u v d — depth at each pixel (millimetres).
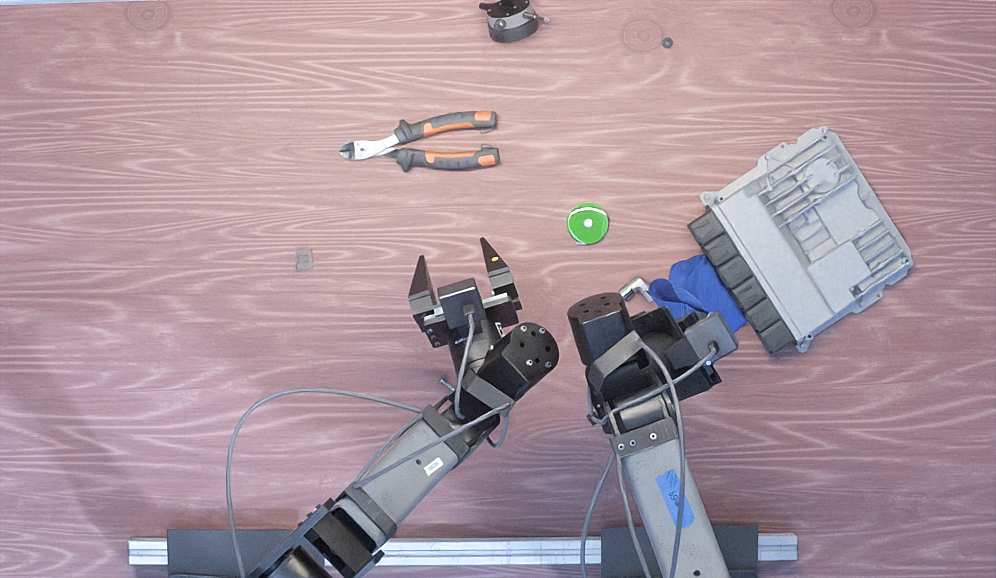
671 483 1720
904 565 2148
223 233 2148
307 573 1733
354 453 2148
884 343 2148
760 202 2108
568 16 2148
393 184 2148
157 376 2148
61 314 2148
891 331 2148
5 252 2148
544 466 2148
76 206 2148
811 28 2148
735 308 2133
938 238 2148
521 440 2148
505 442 2148
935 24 2148
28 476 2148
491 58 2148
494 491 2148
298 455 2148
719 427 2148
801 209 2133
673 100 2148
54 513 2148
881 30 2148
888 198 2148
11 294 2148
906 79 2148
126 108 2148
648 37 2148
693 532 1703
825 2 2148
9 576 2148
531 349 1882
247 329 2148
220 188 2148
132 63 2148
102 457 2148
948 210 2148
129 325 2148
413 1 2148
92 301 2148
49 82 2148
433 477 1829
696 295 2129
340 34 2148
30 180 2148
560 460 2148
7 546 2148
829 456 2148
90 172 2148
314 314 2148
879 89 2148
